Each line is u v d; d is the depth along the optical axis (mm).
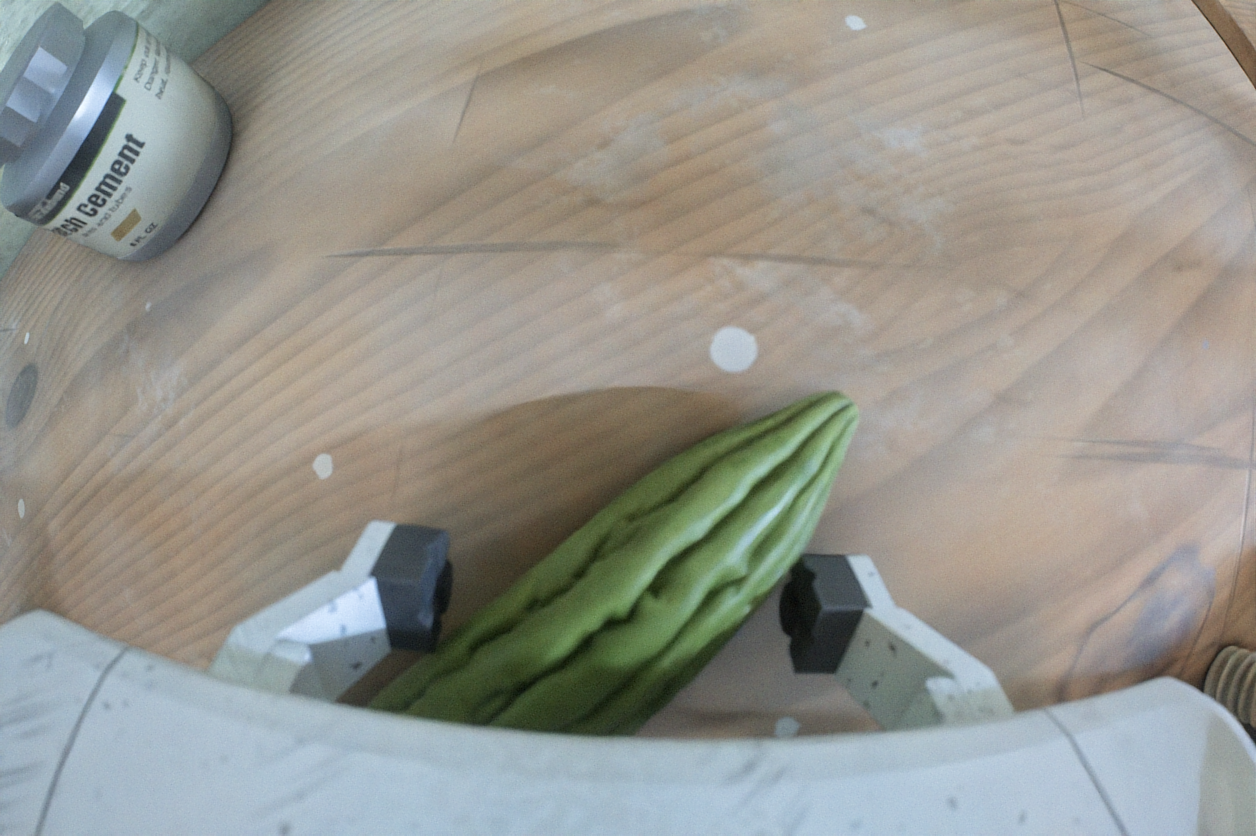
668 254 130
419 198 139
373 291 137
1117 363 117
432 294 135
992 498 117
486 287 134
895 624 87
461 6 146
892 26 132
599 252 132
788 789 52
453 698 85
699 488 94
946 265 124
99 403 146
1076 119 124
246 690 53
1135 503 113
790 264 127
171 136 120
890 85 130
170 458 139
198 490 137
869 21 133
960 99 128
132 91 99
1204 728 51
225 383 139
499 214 136
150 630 135
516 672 85
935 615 116
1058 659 111
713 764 55
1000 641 114
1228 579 106
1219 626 105
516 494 128
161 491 139
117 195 113
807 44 133
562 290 132
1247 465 108
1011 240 123
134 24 96
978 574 116
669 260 130
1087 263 120
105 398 145
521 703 83
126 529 139
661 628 86
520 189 136
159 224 134
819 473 100
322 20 152
